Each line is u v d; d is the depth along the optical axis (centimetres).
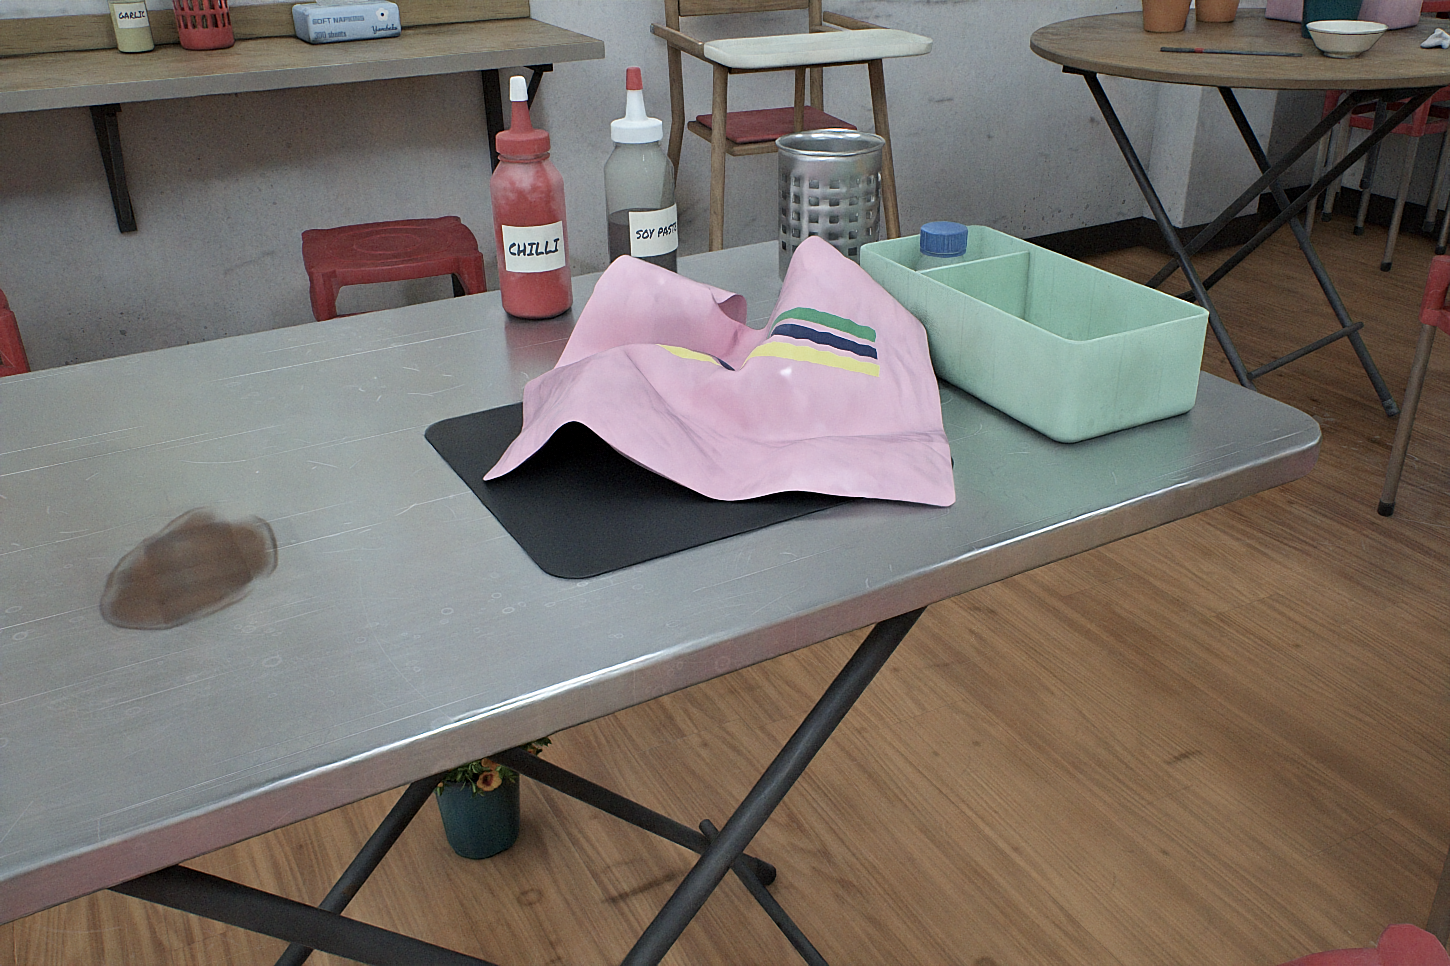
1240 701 186.8
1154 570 219.6
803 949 131.3
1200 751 177.0
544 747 179.9
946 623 206.1
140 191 254.1
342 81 225.1
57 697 65.0
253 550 77.8
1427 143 381.4
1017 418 92.3
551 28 259.2
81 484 86.2
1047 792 170.0
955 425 92.4
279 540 78.9
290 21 253.3
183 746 61.3
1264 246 382.7
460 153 280.5
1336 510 237.5
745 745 179.6
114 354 263.5
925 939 148.0
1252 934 148.2
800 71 260.2
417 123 273.8
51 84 207.8
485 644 68.5
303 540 78.9
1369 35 220.5
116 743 61.6
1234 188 375.3
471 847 159.6
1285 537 228.9
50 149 244.3
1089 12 345.1
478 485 84.8
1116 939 147.7
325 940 76.1
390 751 61.3
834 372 91.3
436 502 83.1
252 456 89.6
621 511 81.2
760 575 74.3
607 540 77.9
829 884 155.9
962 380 97.0
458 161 281.0
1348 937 147.6
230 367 104.6
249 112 257.7
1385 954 84.7
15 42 233.9
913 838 162.7
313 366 104.6
